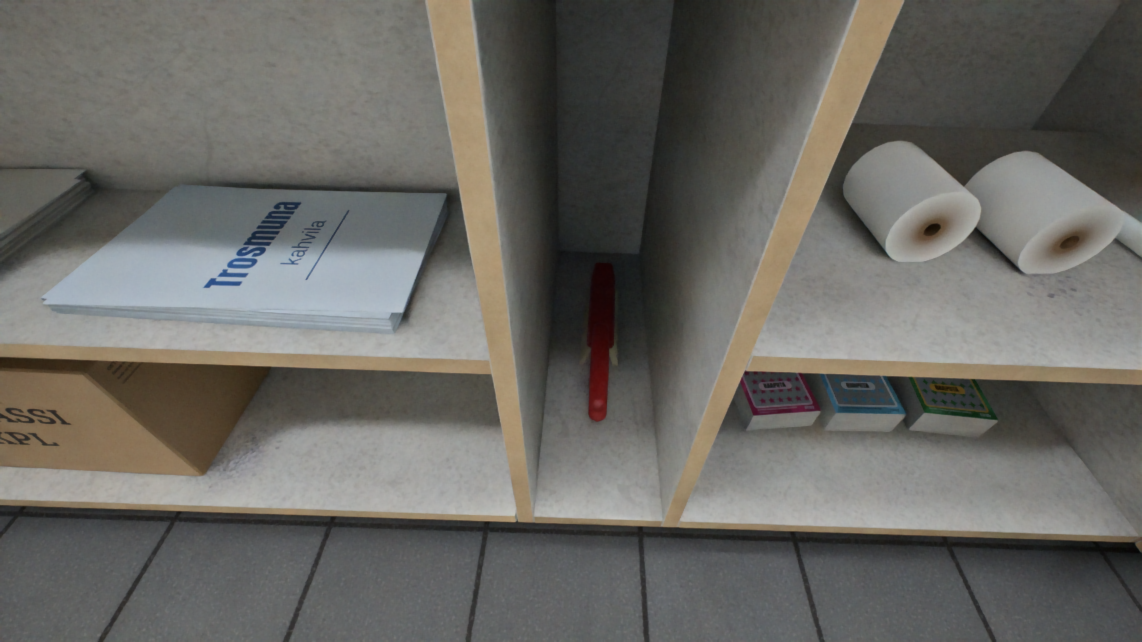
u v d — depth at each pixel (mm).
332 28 380
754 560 605
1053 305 362
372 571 583
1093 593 590
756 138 274
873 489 552
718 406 363
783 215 241
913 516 531
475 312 381
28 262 406
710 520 522
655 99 652
